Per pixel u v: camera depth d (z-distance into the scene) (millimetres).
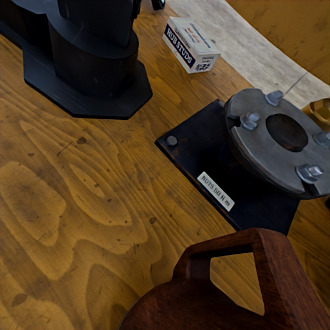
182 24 471
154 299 154
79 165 264
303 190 237
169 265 243
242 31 3165
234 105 276
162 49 481
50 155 257
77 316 195
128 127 326
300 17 428
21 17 299
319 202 406
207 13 3001
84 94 311
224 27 2992
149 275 230
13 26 319
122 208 256
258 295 267
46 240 212
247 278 273
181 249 258
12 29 324
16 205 218
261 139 259
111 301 207
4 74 292
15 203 219
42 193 232
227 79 525
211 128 384
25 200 223
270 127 274
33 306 190
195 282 163
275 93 308
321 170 237
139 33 477
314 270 320
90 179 260
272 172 234
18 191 225
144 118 349
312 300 99
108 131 307
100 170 271
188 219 283
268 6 447
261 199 338
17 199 221
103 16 262
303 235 347
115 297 210
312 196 250
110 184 266
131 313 162
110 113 314
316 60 439
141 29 489
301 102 2660
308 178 242
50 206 228
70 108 292
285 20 440
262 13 456
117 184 270
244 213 310
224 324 105
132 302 213
